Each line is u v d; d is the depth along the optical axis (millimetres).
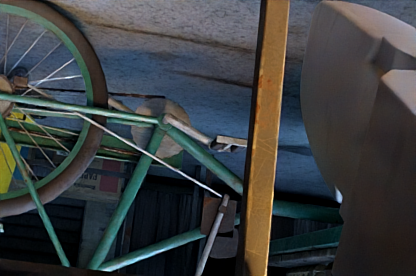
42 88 1826
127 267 3914
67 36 1810
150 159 1794
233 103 2599
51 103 1722
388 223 69
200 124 2963
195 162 3793
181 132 1824
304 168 3631
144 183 4083
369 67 85
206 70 2262
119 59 2249
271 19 674
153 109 1881
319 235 1669
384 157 70
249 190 634
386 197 69
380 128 71
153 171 4211
